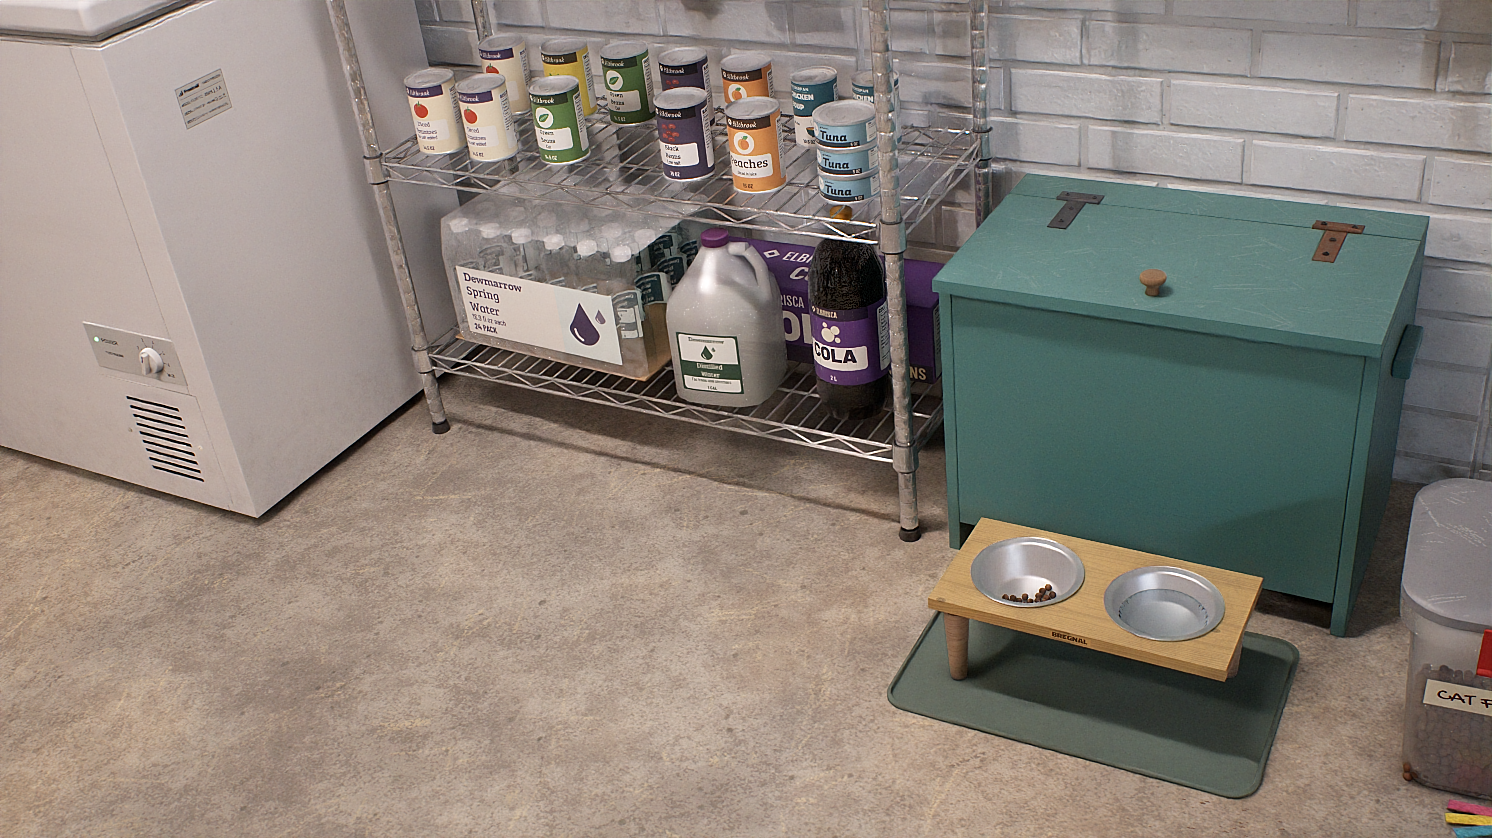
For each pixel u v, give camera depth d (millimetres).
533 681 2022
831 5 2238
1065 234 1997
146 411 2385
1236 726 1810
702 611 2109
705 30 2362
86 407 2470
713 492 2354
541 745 1916
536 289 2370
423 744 1941
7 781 1964
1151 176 2132
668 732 1911
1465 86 1864
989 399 2001
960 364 1994
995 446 2036
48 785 1949
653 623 2098
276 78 2262
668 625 2091
